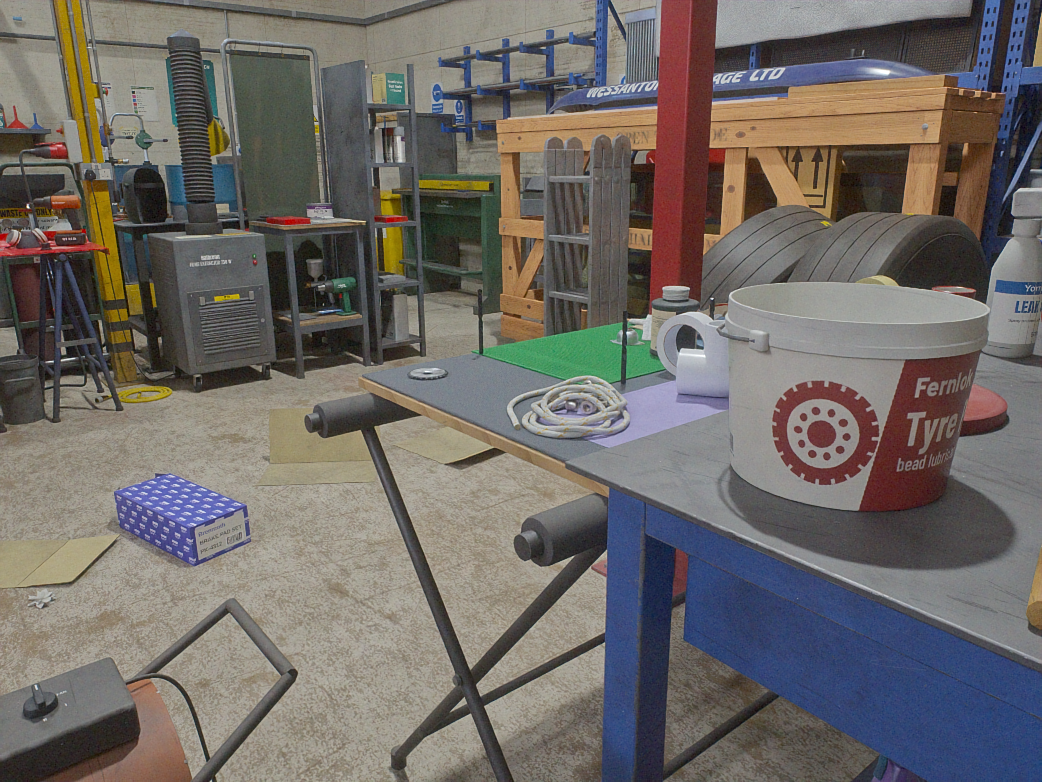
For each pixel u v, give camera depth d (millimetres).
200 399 4087
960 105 2890
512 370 1395
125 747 1039
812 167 3257
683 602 2173
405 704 1774
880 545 593
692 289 2056
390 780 1557
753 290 773
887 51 3548
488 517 2702
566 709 1753
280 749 1642
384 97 4467
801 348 622
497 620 2096
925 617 505
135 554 2468
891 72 3044
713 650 773
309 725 1711
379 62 7958
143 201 4577
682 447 799
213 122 4647
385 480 1321
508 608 2151
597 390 1174
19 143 6395
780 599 698
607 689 828
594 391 1176
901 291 760
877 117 2964
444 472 3097
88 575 2344
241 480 3037
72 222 3833
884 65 3070
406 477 3051
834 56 3742
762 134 3354
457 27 6852
